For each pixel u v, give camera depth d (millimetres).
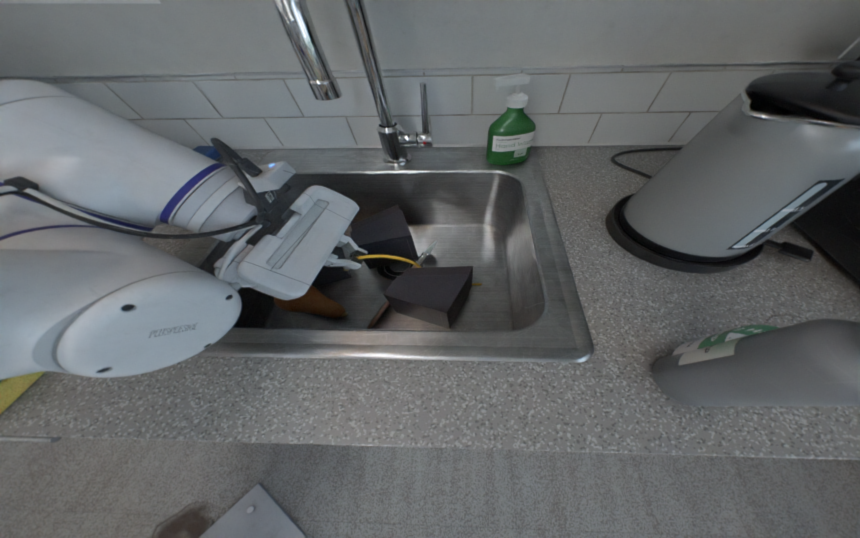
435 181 543
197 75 468
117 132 249
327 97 268
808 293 337
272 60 453
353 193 576
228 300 227
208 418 266
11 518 849
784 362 163
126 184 253
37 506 865
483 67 454
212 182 283
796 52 428
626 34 412
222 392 280
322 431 256
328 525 821
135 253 212
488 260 586
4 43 439
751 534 788
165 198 267
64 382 291
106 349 174
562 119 527
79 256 183
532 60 445
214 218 291
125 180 252
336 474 898
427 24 406
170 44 436
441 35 418
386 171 527
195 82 479
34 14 405
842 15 387
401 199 588
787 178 243
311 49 234
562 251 385
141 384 287
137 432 260
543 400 269
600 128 542
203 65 462
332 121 540
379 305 522
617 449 242
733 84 464
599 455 913
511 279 528
